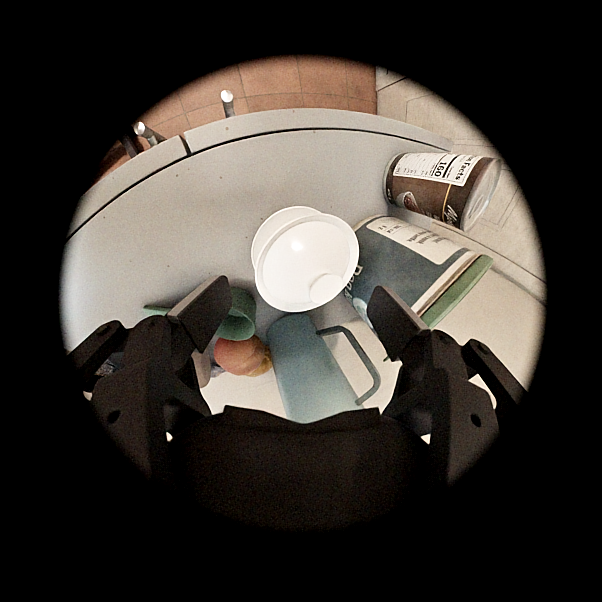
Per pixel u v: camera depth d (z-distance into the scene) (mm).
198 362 163
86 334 97
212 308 57
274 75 285
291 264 95
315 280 94
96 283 80
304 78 318
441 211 96
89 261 66
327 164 109
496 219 309
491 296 317
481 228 384
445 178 76
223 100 63
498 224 308
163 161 61
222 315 67
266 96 350
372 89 386
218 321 63
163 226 90
